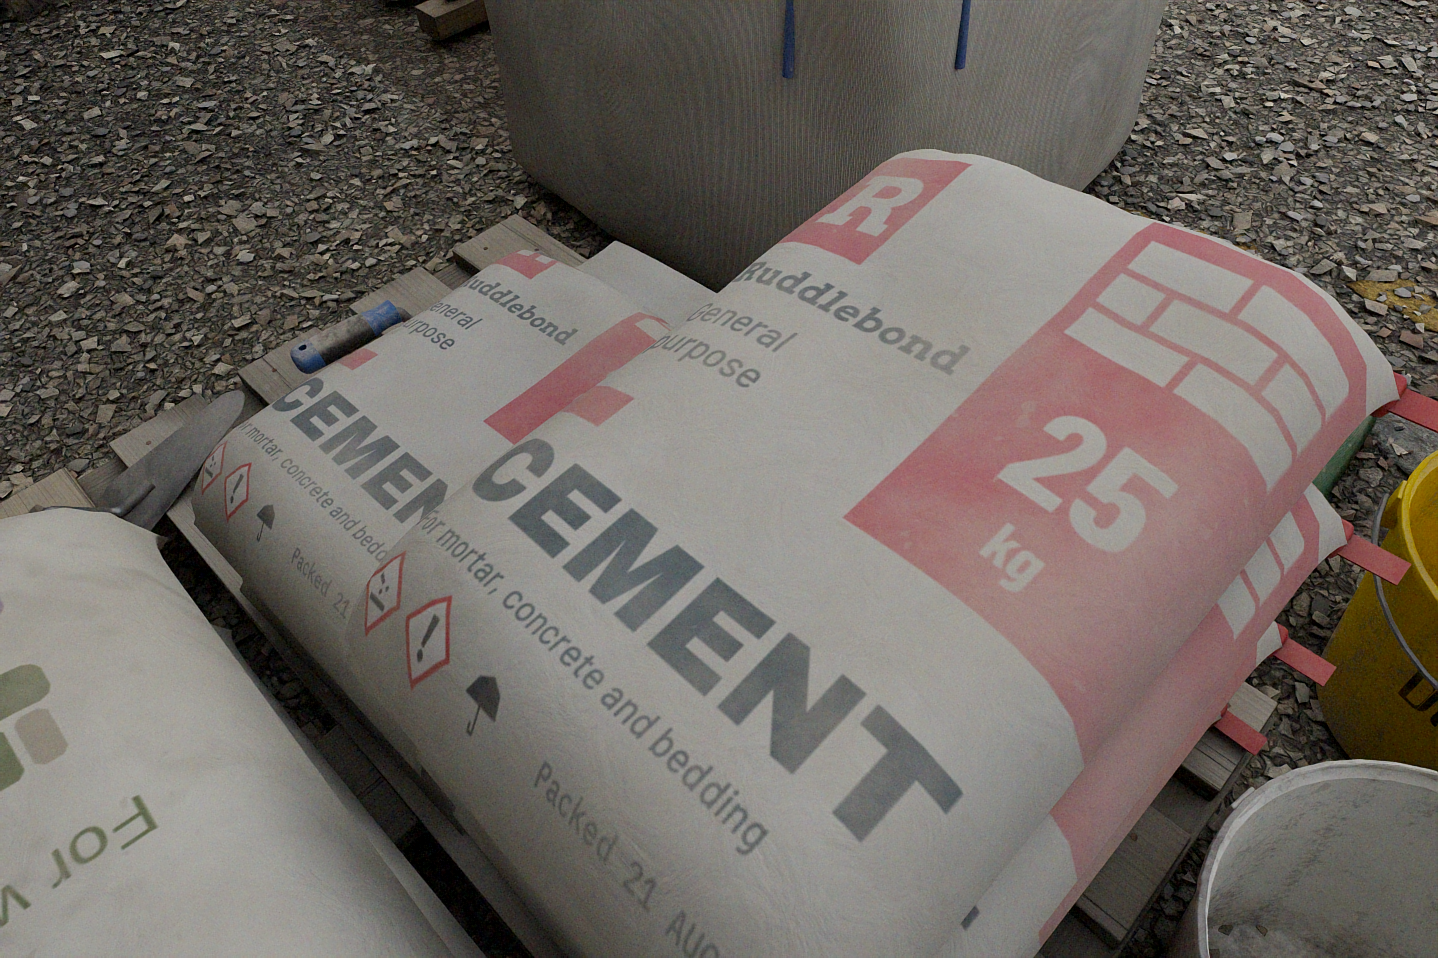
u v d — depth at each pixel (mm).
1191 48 1717
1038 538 396
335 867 473
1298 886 744
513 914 692
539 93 1256
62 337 1329
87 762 474
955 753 356
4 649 511
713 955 332
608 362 756
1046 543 395
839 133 991
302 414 741
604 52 1090
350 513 680
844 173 1027
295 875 453
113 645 528
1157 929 804
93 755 477
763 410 457
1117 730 462
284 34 1885
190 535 922
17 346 1321
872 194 558
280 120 1686
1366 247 1348
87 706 495
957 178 537
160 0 2007
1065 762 385
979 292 481
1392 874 695
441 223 1472
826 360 471
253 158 1612
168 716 502
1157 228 491
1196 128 1553
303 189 1544
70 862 440
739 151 1063
